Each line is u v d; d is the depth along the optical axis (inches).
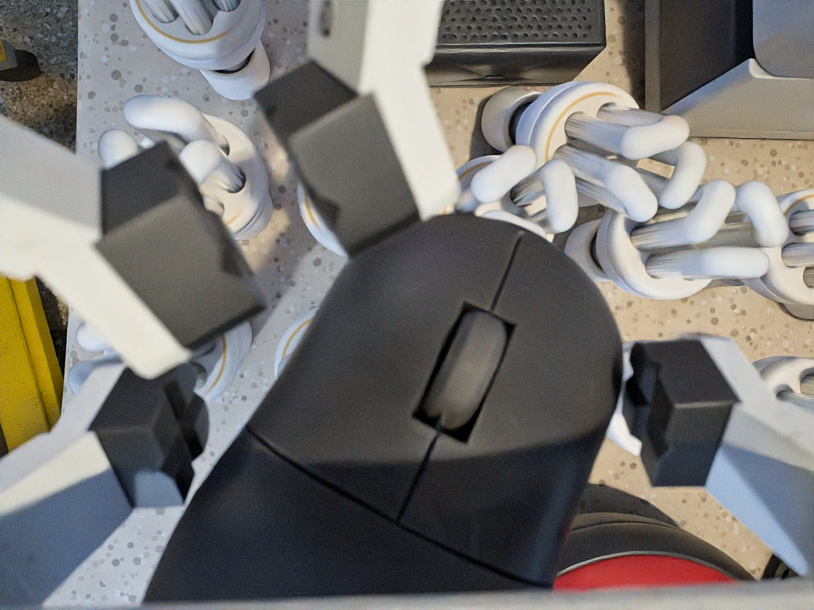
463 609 2.01
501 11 9.33
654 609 1.97
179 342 2.42
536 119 8.27
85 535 3.37
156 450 3.37
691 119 10.06
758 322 11.64
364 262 4.03
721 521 11.65
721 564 8.95
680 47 9.83
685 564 8.76
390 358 3.56
